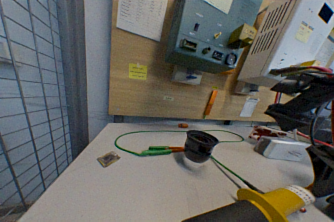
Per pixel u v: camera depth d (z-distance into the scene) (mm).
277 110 300
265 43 376
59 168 485
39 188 492
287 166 246
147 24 324
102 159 189
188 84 449
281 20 343
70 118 352
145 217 110
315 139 469
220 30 267
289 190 144
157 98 429
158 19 328
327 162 149
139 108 421
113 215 108
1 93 333
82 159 187
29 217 99
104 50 373
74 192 127
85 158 190
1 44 276
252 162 245
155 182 156
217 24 259
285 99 728
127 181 152
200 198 139
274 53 348
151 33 336
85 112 405
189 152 187
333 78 213
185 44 251
